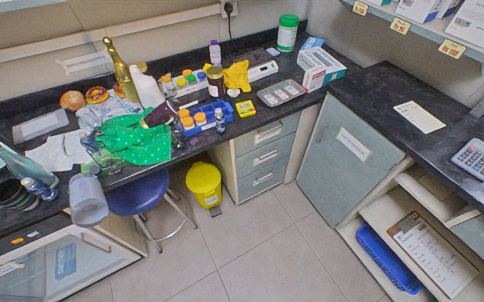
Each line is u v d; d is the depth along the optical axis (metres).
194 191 1.335
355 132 0.918
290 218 1.546
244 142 1.025
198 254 1.406
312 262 1.373
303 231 1.490
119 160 0.811
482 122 0.793
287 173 1.569
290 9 1.289
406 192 1.225
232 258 1.391
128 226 1.271
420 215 1.141
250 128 0.917
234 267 1.359
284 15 1.175
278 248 1.425
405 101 0.867
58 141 0.849
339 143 1.033
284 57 1.242
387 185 0.984
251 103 0.966
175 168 1.808
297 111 1.002
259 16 1.225
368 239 1.358
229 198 1.643
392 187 1.185
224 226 1.515
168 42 1.085
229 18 1.100
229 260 1.384
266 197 1.645
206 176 1.375
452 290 0.938
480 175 0.644
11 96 0.929
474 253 1.031
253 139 1.045
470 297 0.926
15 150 0.784
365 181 0.980
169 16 0.991
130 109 0.982
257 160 1.212
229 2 1.062
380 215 1.146
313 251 1.412
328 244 1.438
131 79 0.913
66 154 0.824
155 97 0.934
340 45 1.249
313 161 1.296
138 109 0.978
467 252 1.034
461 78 0.833
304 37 1.386
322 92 1.047
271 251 1.414
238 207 1.599
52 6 0.800
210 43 1.195
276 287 1.293
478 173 0.648
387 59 1.048
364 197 1.046
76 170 0.787
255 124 0.920
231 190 1.468
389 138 0.778
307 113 1.116
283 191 1.675
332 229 1.497
